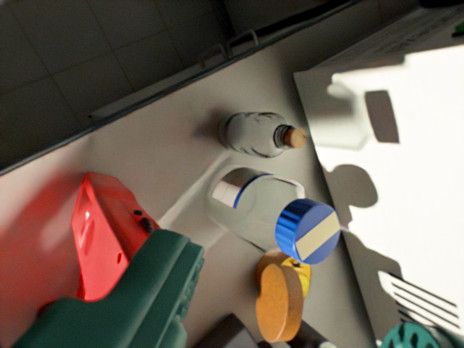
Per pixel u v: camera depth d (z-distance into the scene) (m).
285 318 0.272
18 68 0.939
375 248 0.375
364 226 0.371
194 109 0.302
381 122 0.275
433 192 0.269
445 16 0.294
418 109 0.241
